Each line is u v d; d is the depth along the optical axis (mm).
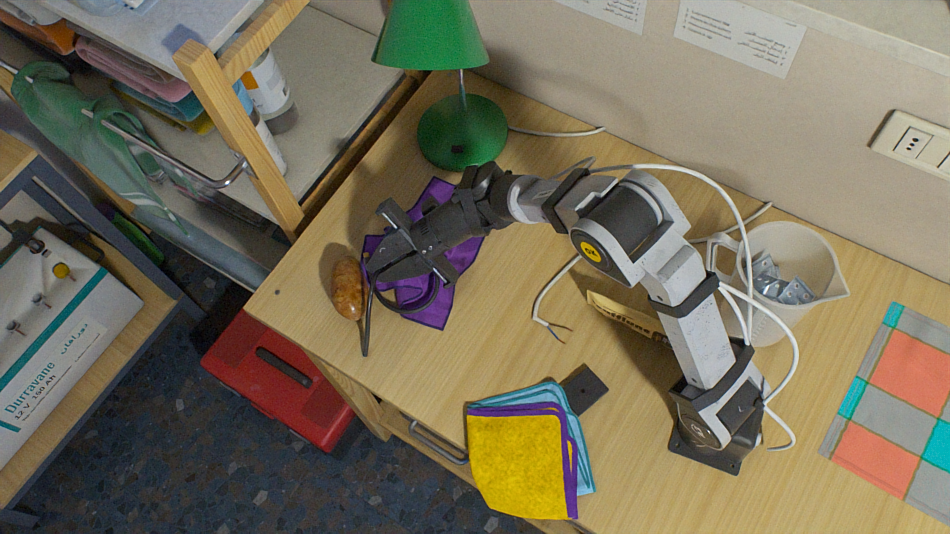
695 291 757
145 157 1334
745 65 956
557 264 1138
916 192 967
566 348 1079
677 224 761
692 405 845
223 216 1686
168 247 2230
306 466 1907
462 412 1052
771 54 918
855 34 567
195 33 949
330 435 1757
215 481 1912
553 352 1078
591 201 775
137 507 1902
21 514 1848
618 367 1059
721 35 937
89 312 1811
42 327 1725
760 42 912
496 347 1089
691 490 979
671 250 752
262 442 1945
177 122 1337
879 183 990
